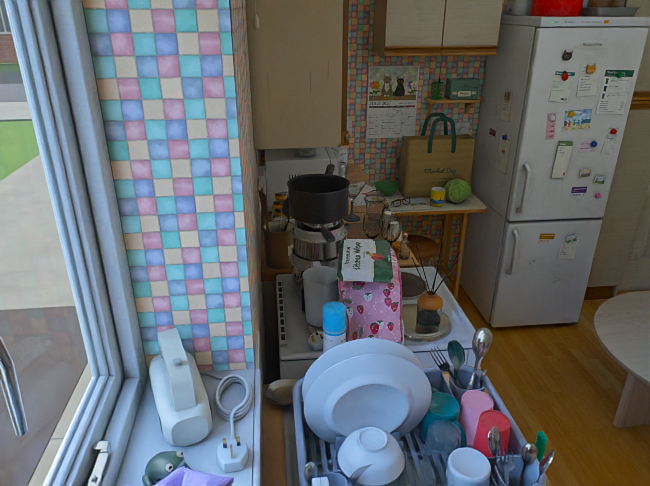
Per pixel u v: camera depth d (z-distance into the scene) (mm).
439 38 2663
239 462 835
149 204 914
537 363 2862
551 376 2762
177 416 860
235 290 1003
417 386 1044
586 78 2525
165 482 630
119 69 818
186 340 1038
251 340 1055
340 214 1623
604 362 2870
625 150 3001
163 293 989
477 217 3239
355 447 942
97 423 841
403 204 2976
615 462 2245
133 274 966
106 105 838
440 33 2653
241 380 1024
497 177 2929
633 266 3497
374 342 1050
